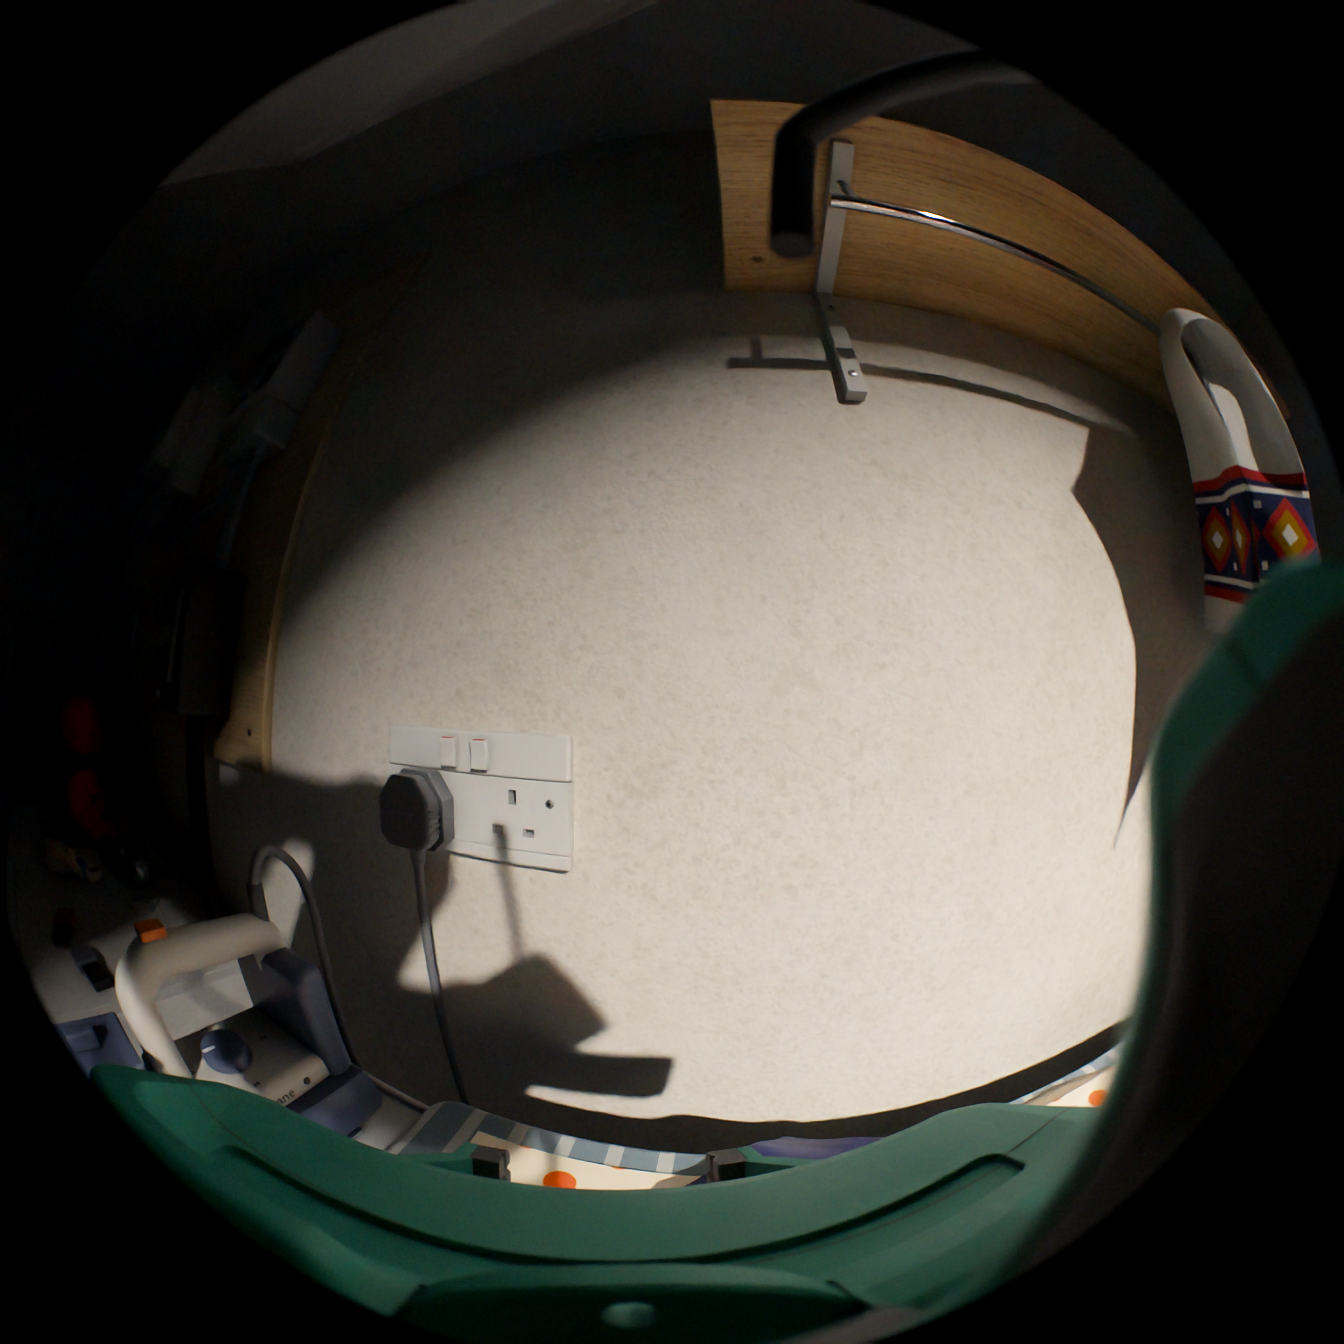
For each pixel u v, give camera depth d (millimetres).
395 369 335
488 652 269
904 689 230
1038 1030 171
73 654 558
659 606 256
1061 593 218
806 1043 207
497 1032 235
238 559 326
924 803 220
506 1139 134
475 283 342
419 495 297
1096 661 207
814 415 259
